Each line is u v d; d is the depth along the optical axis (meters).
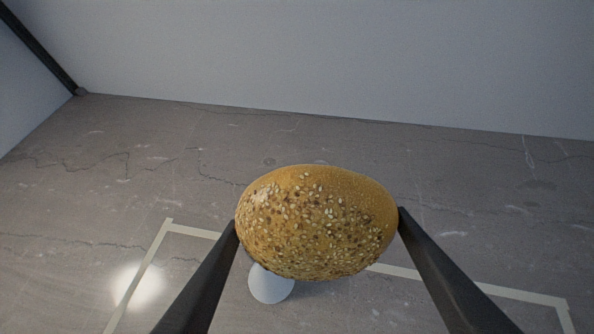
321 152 0.524
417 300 0.352
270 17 0.439
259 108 0.619
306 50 0.473
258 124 0.587
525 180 0.454
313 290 0.369
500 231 0.402
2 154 0.577
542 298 0.344
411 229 0.103
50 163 0.556
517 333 0.061
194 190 0.488
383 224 0.099
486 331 0.063
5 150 0.581
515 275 0.363
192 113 0.626
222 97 0.616
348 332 0.335
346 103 0.551
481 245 0.391
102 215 0.468
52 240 0.444
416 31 0.407
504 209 0.424
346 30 0.429
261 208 0.097
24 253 0.433
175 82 0.610
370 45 0.440
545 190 0.440
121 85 0.660
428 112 0.524
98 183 0.514
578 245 0.382
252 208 0.100
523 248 0.385
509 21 0.370
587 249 0.378
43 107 0.642
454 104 0.496
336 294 0.364
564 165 0.467
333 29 0.432
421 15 0.387
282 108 0.603
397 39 0.423
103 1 0.482
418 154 0.505
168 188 0.495
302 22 0.434
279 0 0.414
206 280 0.090
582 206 0.418
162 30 0.504
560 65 0.401
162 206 0.471
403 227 0.111
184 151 0.551
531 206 0.424
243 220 0.104
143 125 0.612
